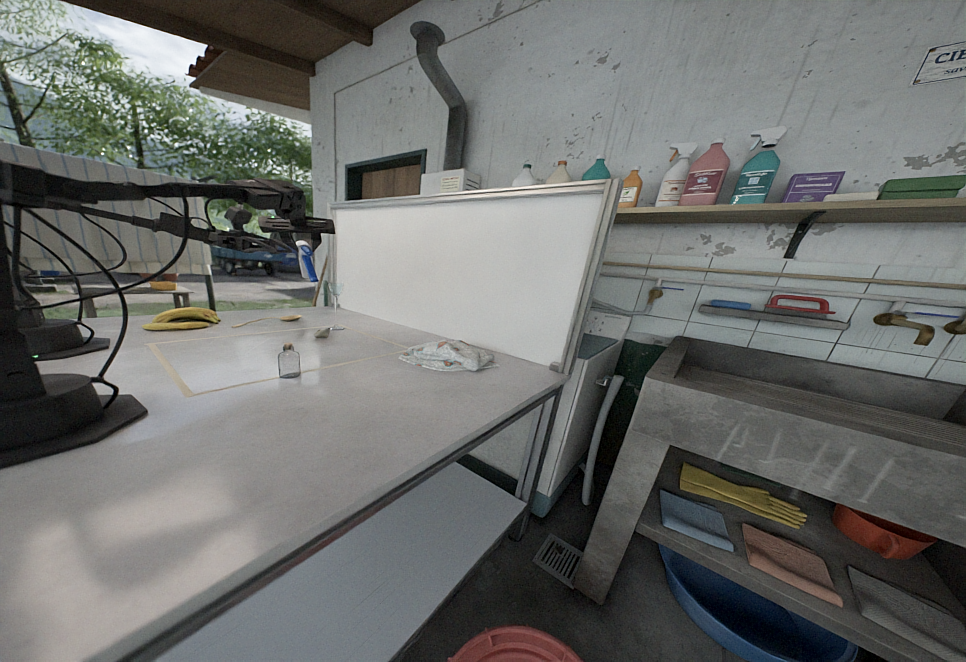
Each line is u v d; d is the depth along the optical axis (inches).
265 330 39.73
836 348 37.91
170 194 18.10
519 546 39.92
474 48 59.47
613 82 47.06
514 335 37.50
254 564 10.76
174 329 35.98
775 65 37.02
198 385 23.10
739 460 22.89
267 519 12.31
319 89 90.55
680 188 41.43
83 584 9.48
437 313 44.83
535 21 52.09
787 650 30.90
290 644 22.40
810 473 20.67
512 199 34.48
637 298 50.02
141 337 32.72
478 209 37.42
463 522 34.30
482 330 40.35
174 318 39.93
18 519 11.38
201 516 12.18
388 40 71.77
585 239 30.50
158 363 26.43
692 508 32.25
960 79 30.08
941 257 32.55
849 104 34.30
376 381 26.78
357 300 56.81
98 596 9.21
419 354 32.21
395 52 71.18
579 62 49.29
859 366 37.05
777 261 39.61
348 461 16.17
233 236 30.60
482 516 35.35
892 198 30.05
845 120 34.66
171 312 37.27
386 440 18.32
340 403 22.30
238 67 90.92
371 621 24.25
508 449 45.17
